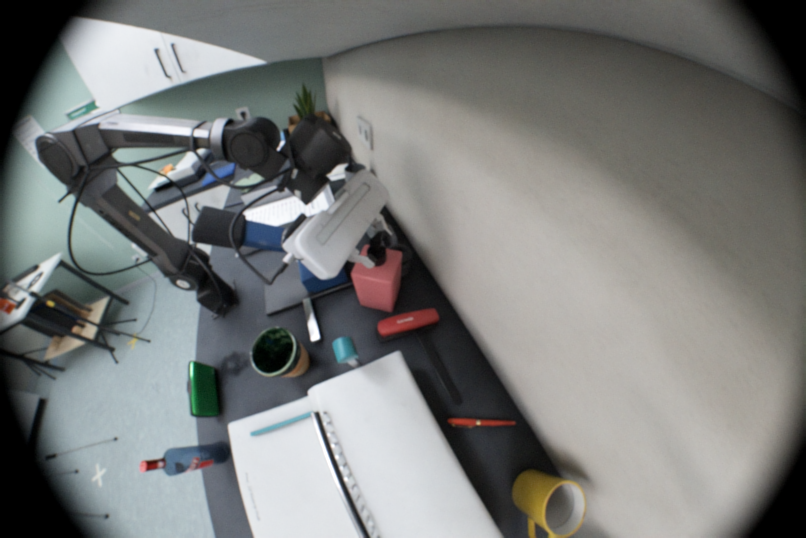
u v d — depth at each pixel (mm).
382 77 374
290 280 439
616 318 143
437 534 144
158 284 1232
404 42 258
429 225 435
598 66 88
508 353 319
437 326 426
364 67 436
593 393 178
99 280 877
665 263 98
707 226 68
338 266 261
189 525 404
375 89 429
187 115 735
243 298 410
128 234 179
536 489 195
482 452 279
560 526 153
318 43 311
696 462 70
